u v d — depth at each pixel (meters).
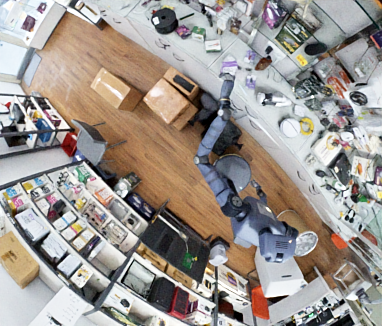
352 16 0.253
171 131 2.232
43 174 1.414
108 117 2.330
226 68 0.923
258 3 0.565
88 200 1.733
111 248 1.468
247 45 0.991
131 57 2.045
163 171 2.394
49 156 2.104
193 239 2.218
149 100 1.809
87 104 2.335
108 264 1.557
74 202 1.833
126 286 1.261
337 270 2.332
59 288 0.877
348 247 2.000
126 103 1.943
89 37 2.032
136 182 2.335
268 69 1.002
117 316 0.959
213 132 0.826
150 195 2.528
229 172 1.977
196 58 1.086
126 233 1.815
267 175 2.157
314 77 0.714
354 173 0.846
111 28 1.951
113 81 1.769
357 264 2.013
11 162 1.448
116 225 1.811
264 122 1.143
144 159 2.398
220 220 2.441
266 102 1.008
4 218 0.813
